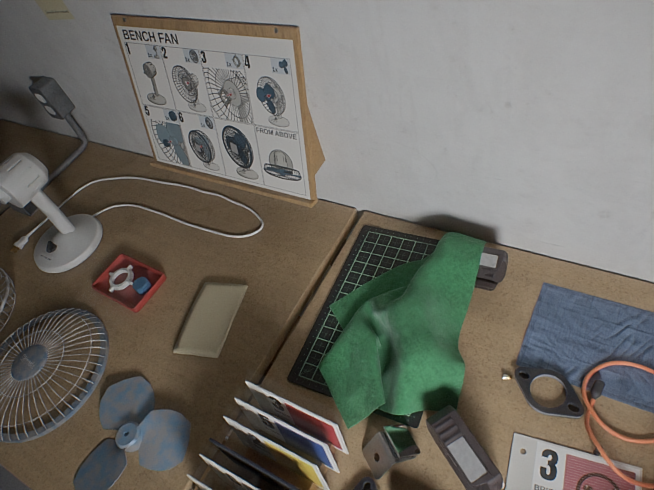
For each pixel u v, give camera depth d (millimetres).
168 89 1000
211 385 910
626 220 767
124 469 850
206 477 810
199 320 991
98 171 1405
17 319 1125
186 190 1265
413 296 827
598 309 828
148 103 1056
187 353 958
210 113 974
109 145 1478
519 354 813
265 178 991
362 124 884
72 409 935
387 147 899
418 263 961
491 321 860
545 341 815
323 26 758
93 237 1202
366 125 881
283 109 873
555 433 731
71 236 1205
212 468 750
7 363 996
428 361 759
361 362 845
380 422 799
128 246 1188
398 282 945
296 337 930
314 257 1036
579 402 739
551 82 650
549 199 809
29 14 1131
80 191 1367
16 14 1158
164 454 841
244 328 969
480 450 672
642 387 740
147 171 1352
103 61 1134
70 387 979
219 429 855
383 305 874
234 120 950
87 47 1121
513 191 834
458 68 701
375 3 685
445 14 648
